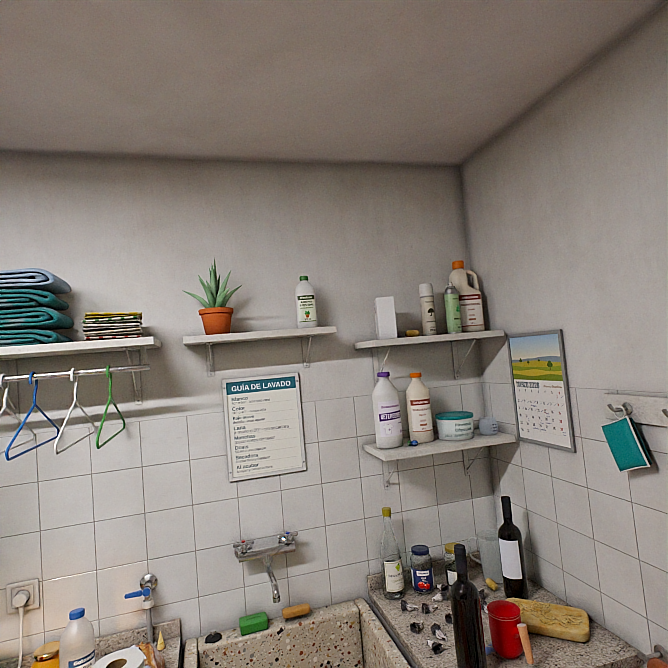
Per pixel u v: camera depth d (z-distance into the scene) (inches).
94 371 53.18
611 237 50.47
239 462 64.73
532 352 63.26
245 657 60.54
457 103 57.63
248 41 43.34
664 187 44.60
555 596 62.54
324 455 68.08
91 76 46.55
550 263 59.28
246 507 64.74
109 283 62.31
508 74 52.47
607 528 53.79
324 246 70.43
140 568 60.80
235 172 67.74
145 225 64.01
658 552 47.93
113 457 60.89
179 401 63.51
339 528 67.90
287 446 66.59
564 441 58.82
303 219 69.88
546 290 60.28
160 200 64.76
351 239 71.64
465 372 75.06
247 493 64.90
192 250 65.38
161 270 64.12
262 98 52.75
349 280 71.08
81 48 42.56
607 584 54.44
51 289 55.53
